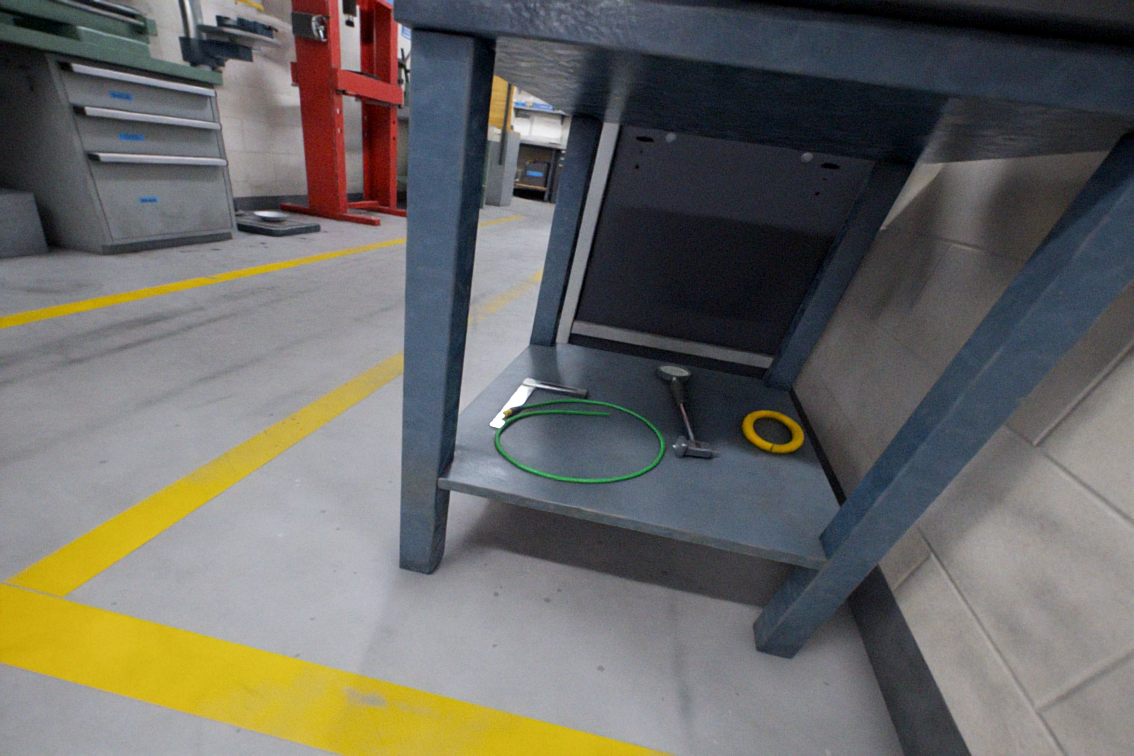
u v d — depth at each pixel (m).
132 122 1.677
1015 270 0.602
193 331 1.266
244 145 2.788
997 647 0.462
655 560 0.742
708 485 0.620
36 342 1.097
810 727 0.541
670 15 0.297
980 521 0.530
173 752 0.440
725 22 0.294
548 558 0.716
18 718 0.447
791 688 0.580
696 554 0.767
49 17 1.543
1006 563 0.482
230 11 2.475
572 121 0.776
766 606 0.631
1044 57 0.277
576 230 0.870
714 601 0.685
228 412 0.948
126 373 1.028
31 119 1.523
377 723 0.484
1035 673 0.419
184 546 0.646
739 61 0.303
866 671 0.616
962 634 0.505
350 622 0.579
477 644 0.576
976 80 0.288
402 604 0.611
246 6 2.545
